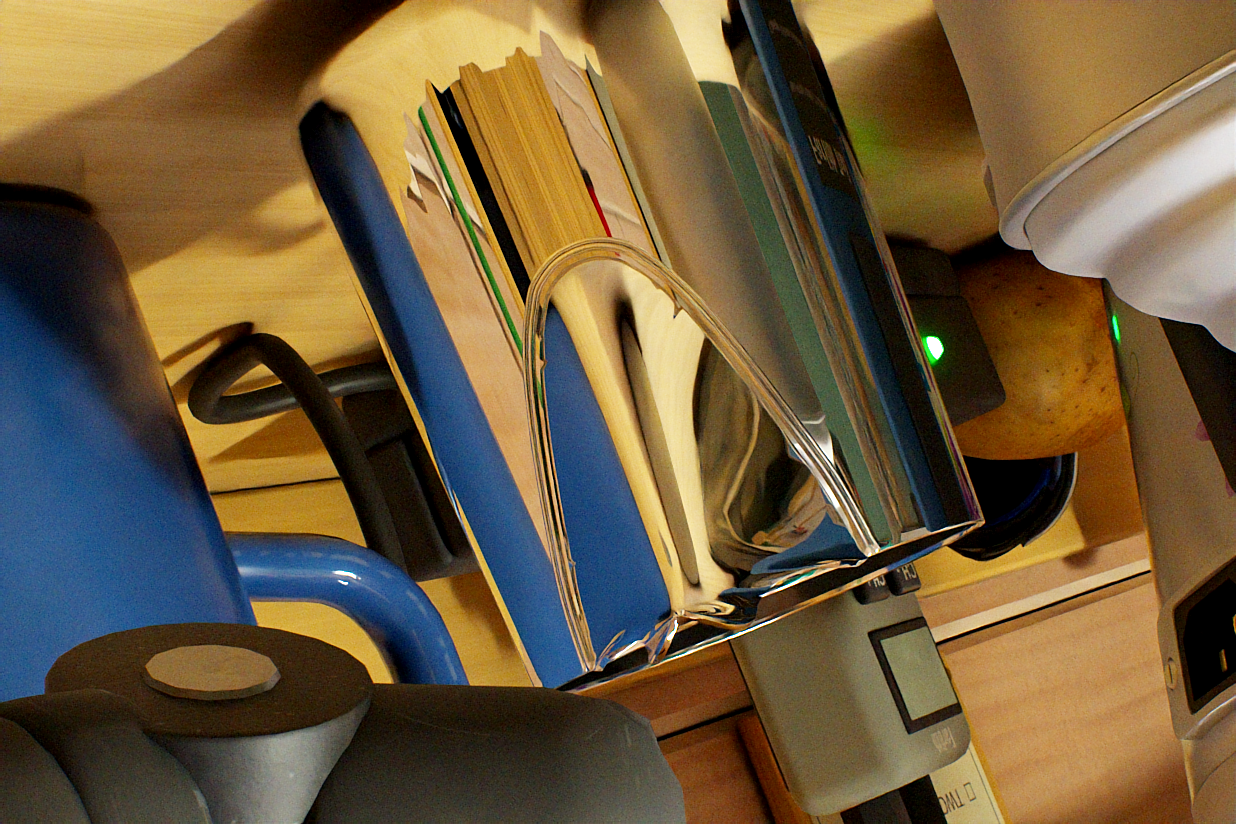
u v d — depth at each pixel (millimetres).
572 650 344
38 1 324
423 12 342
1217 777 480
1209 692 476
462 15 340
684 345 333
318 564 449
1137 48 226
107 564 369
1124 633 1250
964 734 709
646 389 327
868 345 345
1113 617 1246
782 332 338
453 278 344
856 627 675
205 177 419
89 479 373
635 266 336
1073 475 941
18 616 357
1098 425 784
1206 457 484
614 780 167
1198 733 485
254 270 486
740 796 886
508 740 167
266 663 170
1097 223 240
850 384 341
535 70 338
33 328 375
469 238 342
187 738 159
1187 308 251
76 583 364
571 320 333
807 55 359
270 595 447
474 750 166
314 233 477
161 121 385
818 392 339
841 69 510
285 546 446
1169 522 501
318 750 163
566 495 338
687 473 323
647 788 169
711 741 884
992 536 932
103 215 418
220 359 536
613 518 326
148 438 388
